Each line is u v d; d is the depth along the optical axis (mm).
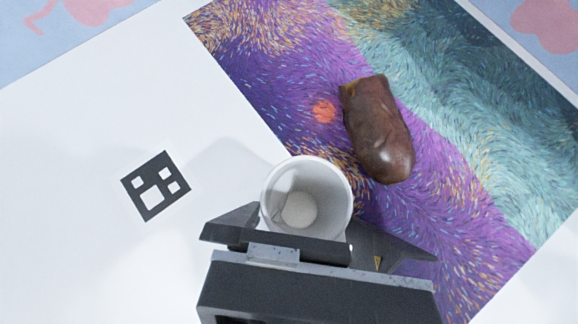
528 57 348
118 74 335
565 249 280
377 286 99
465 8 370
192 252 276
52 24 308
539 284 270
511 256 276
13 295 263
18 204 288
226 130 315
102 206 288
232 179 298
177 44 348
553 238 283
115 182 296
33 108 321
